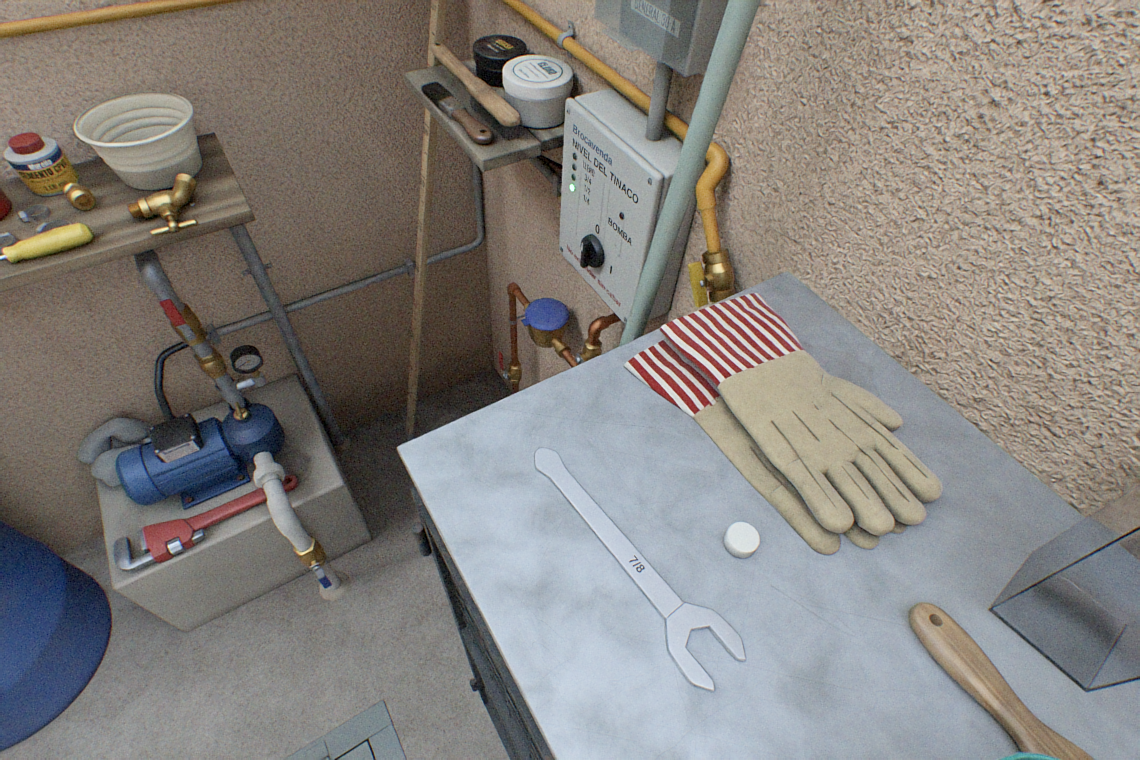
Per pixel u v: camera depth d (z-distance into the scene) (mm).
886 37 467
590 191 798
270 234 1161
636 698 383
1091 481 466
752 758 366
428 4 1024
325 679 1296
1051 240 425
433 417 1731
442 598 1414
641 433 510
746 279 714
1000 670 404
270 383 1410
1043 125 402
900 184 504
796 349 548
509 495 468
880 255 547
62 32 804
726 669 396
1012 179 431
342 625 1366
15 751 1190
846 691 392
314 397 1467
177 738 1216
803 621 418
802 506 461
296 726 1239
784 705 385
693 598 425
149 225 830
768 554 448
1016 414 496
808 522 456
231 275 1177
